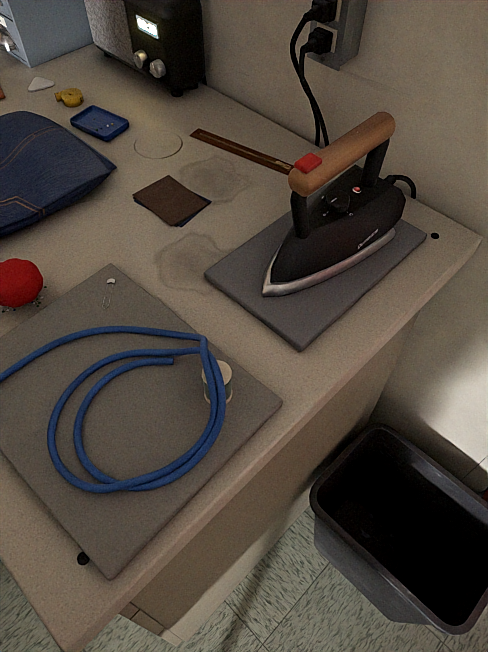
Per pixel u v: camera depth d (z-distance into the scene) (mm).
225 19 838
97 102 902
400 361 1047
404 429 1193
